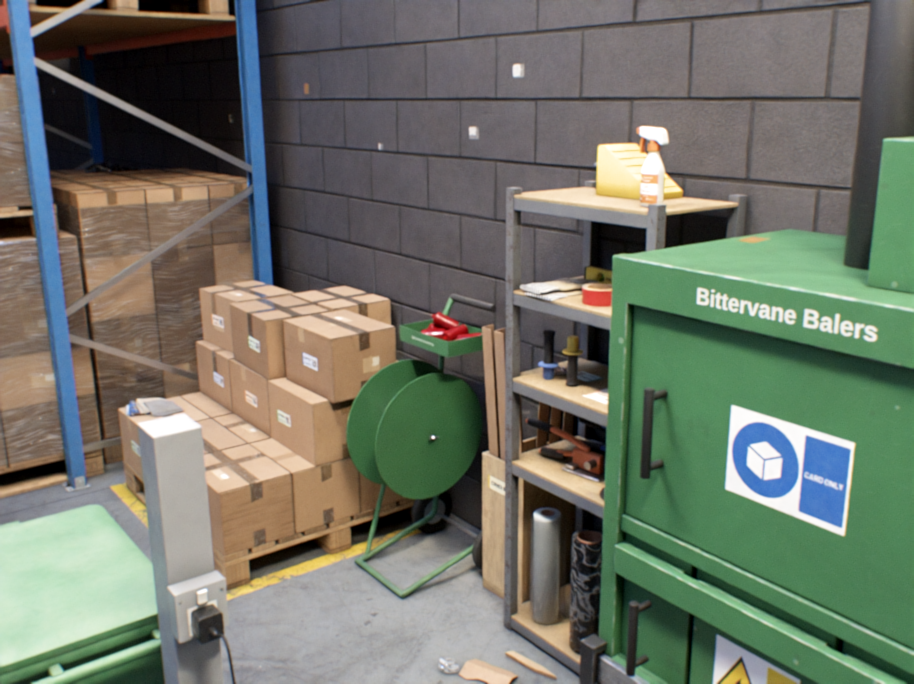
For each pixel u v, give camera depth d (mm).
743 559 1838
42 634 1594
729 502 1843
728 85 2562
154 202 4515
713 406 1835
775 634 1770
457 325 3478
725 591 1897
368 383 3461
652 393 1892
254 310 3921
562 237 3208
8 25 3847
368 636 3154
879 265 1604
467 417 3550
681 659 2035
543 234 3284
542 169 3232
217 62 5296
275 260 5109
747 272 1766
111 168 5773
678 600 1963
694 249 2031
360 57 4063
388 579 3525
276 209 4995
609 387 2039
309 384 3661
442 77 3609
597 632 2912
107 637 1624
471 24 3415
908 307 1470
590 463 2856
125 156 6916
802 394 1666
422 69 3707
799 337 1631
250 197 4685
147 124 6412
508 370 2946
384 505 3832
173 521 1479
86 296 4235
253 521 3460
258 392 3912
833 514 1655
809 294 1601
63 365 4203
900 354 1486
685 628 2009
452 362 3880
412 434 3401
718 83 2588
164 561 1493
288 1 4504
